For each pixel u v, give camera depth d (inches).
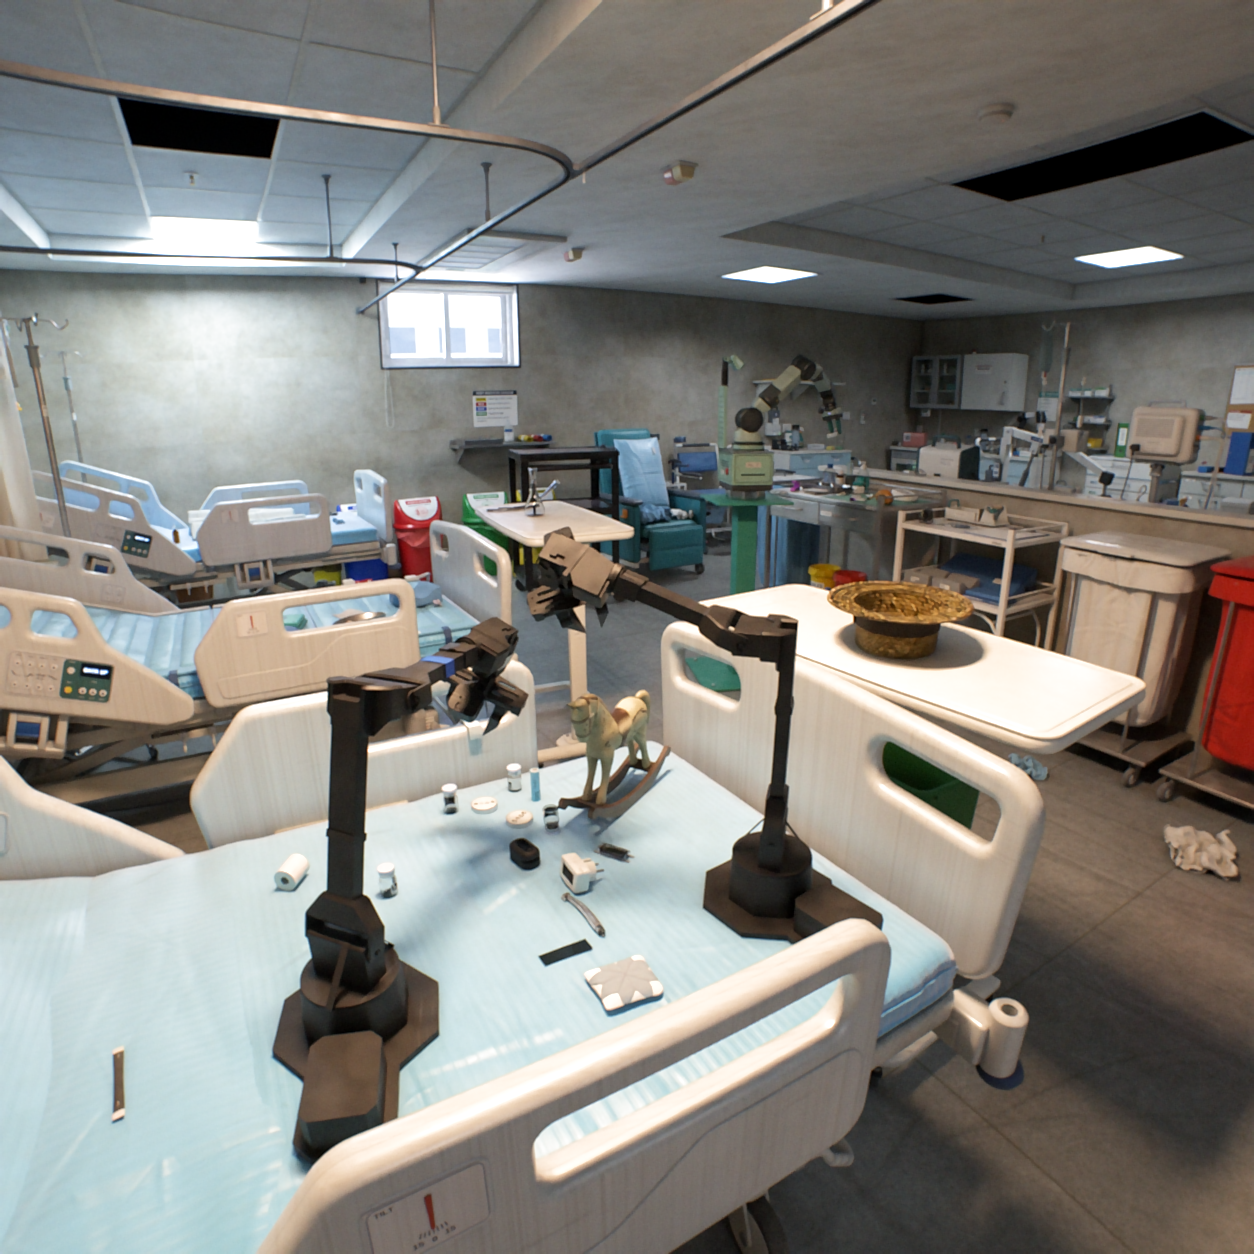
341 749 32.69
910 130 98.47
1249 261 200.64
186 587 146.43
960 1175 49.07
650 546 220.59
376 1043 30.97
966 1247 44.53
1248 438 211.86
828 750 49.51
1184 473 226.89
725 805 55.02
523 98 88.90
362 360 217.81
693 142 105.97
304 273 199.66
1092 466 193.13
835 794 49.47
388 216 145.75
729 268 212.43
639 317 259.94
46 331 175.64
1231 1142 50.73
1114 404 261.86
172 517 171.01
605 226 160.16
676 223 157.65
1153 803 96.89
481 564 111.27
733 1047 33.37
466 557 113.88
